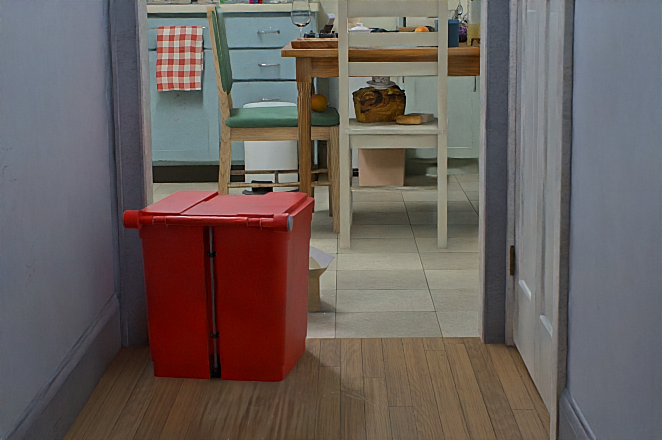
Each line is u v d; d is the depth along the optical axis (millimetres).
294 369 3408
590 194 2442
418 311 4010
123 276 3609
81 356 3100
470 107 6883
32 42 2709
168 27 6519
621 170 2166
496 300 3615
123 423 2994
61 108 2980
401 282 4412
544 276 3090
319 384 3275
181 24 6568
